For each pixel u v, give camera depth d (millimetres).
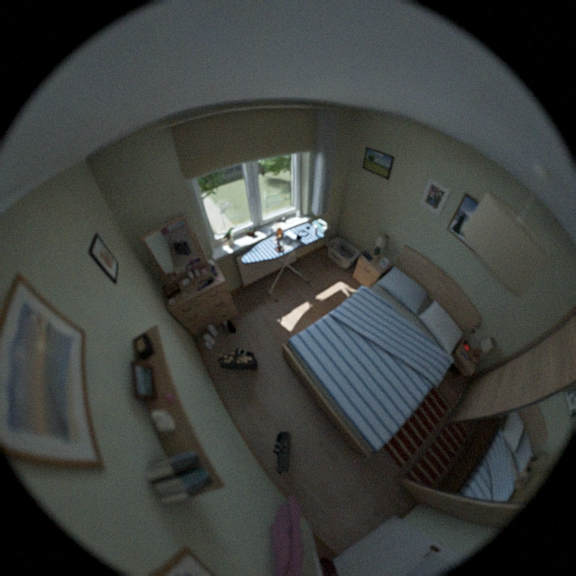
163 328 1482
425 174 1438
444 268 1802
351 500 1189
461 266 1565
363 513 1042
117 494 177
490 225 325
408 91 285
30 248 224
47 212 314
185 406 1051
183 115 931
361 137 1813
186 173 1338
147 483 318
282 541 421
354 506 1129
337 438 1690
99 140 472
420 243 1982
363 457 1513
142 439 477
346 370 1667
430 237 1808
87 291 585
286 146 1651
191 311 2043
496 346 1312
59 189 386
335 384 1593
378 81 290
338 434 1717
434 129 1000
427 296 2169
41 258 288
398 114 1127
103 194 965
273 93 853
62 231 438
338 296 2822
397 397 1455
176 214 1577
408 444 1500
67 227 481
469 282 1529
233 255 2410
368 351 1763
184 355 1669
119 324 792
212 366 2238
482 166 802
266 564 243
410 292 2035
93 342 511
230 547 275
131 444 401
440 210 1504
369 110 1433
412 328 1836
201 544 214
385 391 1507
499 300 1188
